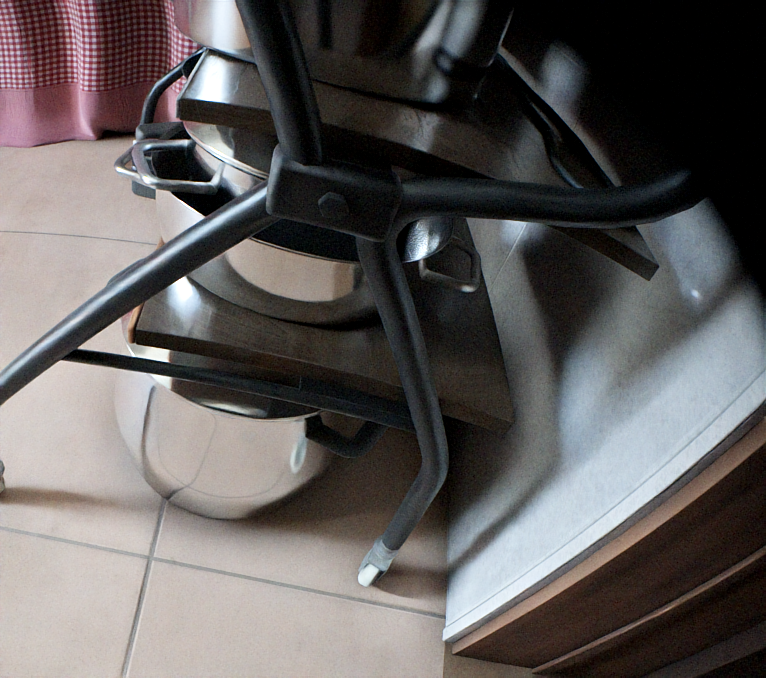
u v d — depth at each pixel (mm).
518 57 370
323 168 208
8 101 802
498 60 322
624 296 283
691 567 284
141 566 571
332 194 215
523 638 467
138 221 772
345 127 201
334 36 191
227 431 450
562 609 395
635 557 298
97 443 621
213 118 213
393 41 184
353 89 222
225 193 315
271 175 218
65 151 860
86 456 615
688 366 221
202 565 573
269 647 545
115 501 596
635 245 195
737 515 219
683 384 228
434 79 205
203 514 580
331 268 313
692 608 332
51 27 655
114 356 375
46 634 544
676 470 234
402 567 579
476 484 537
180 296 376
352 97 219
